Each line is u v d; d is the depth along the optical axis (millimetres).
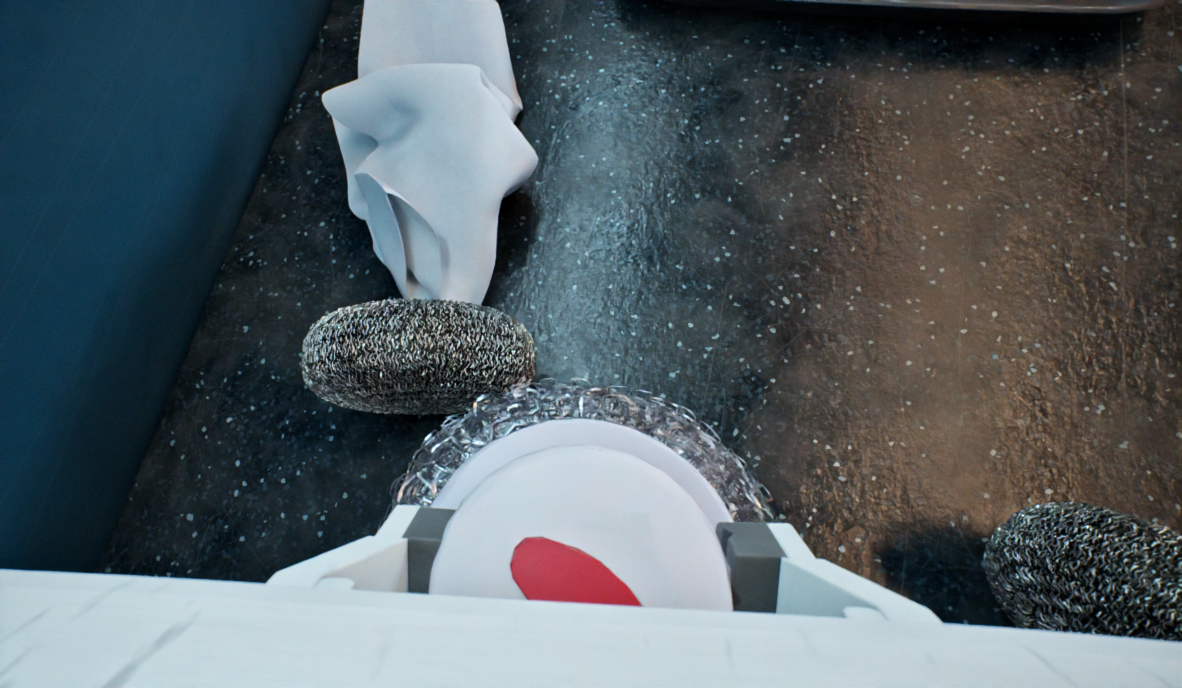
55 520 234
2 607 79
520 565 112
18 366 211
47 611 78
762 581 115
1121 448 220
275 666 69
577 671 70
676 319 256
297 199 301
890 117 275
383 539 117
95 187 228
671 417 163
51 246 216
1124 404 224
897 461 227
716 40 301
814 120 280
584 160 287
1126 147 257
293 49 324
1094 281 240
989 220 254
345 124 275
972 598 210
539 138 295
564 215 279
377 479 249
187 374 276
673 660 72
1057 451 222
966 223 254
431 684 67
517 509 116
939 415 231
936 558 215
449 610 80
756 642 75
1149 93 264
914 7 271
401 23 294
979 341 238
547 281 269
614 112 294
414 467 163
